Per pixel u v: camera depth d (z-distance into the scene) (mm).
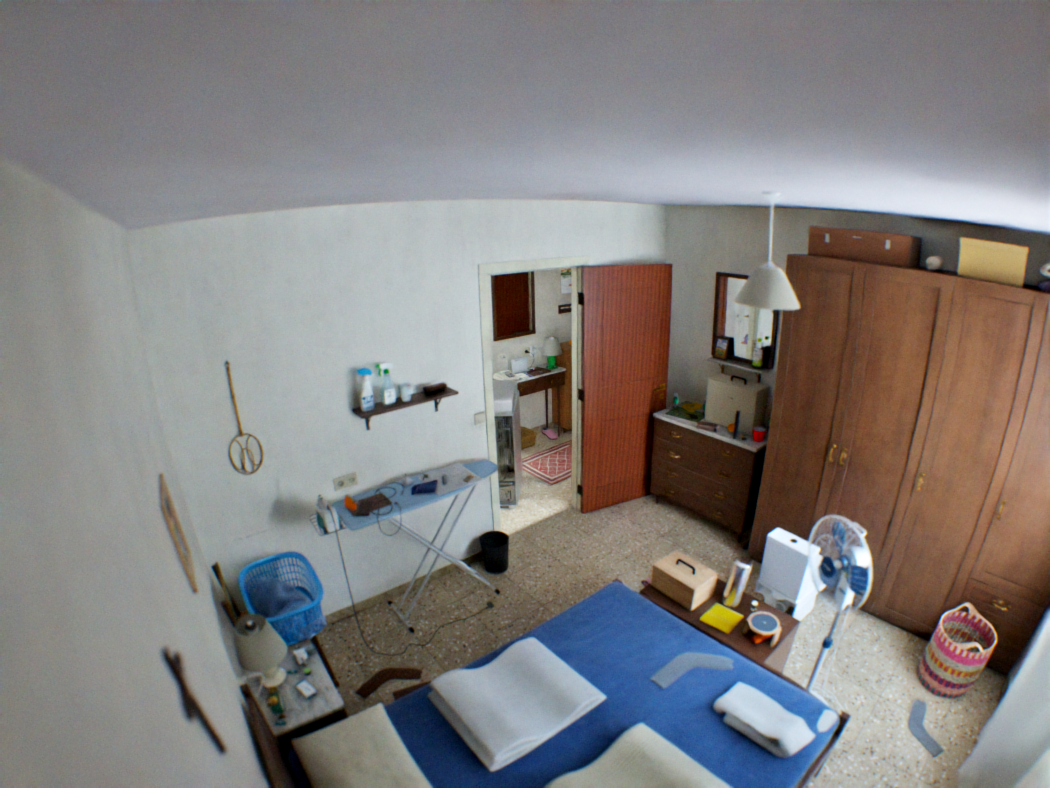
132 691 463
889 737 1983
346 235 2550
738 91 489
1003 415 2020
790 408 3049
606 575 3517
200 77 335
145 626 659
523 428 5768
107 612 492
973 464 2187
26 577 298
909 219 2641
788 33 305
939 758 1782
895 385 2480
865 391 2632
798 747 1557
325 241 2486
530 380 5306
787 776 1483
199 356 2212
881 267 2391
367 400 2763
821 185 1452
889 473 2596
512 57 403
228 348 2300
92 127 377
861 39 289
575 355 3910
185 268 2066
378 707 1801
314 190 1518
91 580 474
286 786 1202
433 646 2877
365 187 1621
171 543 1319
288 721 1727
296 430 2637
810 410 2940
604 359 3923
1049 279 1966
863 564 1837
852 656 2561
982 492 2163
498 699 1886
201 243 2086
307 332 2552
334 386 2724
